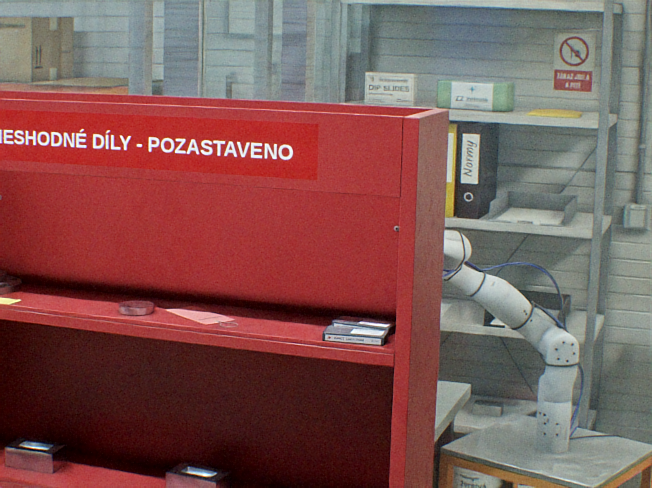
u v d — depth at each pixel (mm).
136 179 2206
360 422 2142
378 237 2075
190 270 2200
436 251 1995
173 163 1963
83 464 2282
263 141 1906
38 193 2278
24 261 2313
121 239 2236
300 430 2182
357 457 2154
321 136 1875
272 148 1903
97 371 2300
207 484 2123
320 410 2163
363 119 1849
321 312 2131
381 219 2068
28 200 2288
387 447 2133
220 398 2223
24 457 2240
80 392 2320
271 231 2137
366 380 2125
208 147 1938
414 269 1866
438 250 2008
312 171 1888
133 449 2302
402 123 1830
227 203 2155
